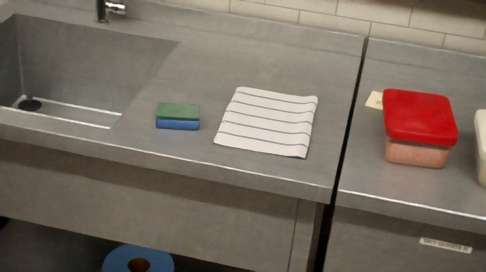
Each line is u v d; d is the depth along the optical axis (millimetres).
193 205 1580
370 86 1863
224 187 1538
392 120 1526
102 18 2054
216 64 1896
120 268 1926
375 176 1496
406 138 1497
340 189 1443
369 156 1562
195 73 1839
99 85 2120
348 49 2019
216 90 1768
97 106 2154
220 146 1544
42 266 2199
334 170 1502
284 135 1597
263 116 1663
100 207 1641
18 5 2127
